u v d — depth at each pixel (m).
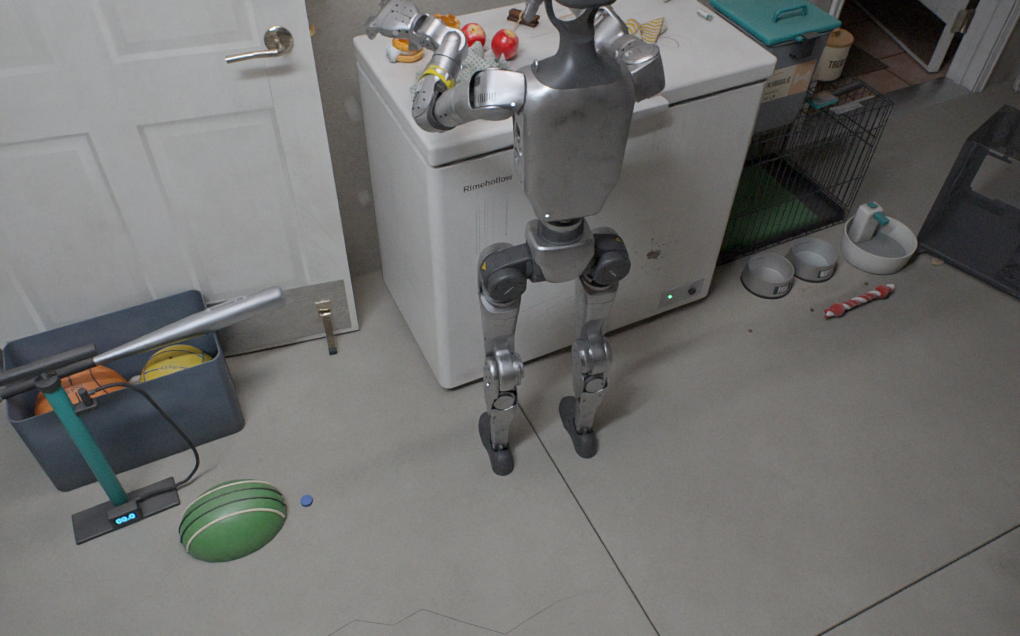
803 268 2.658
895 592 1.937
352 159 2.336
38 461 1.975
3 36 1.605
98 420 1.958
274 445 2.184
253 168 1.975
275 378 2.346
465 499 2.081
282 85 1.845
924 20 3.614
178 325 2.005
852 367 2.421
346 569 1.942
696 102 1.963
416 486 2.105
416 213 1.951
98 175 1.875
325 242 2.196
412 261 2.142
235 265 2.164
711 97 1.975
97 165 1.857
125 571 1.928
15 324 2.088
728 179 2.220
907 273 2.716
